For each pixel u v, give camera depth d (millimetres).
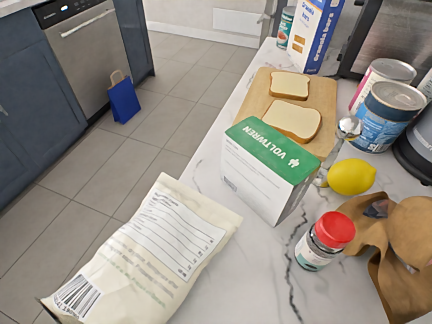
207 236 318
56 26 1331
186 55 2694
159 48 2812
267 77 631
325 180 431
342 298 310
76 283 271
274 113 513
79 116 1676
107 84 1831
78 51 1509
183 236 309
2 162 1291
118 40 1796
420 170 421
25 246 1289
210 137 508
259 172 323
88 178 1587
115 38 1763
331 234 259
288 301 309
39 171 1593
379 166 455
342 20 723
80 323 254
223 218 342
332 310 301
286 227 376
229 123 536
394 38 540
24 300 1119
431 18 489
